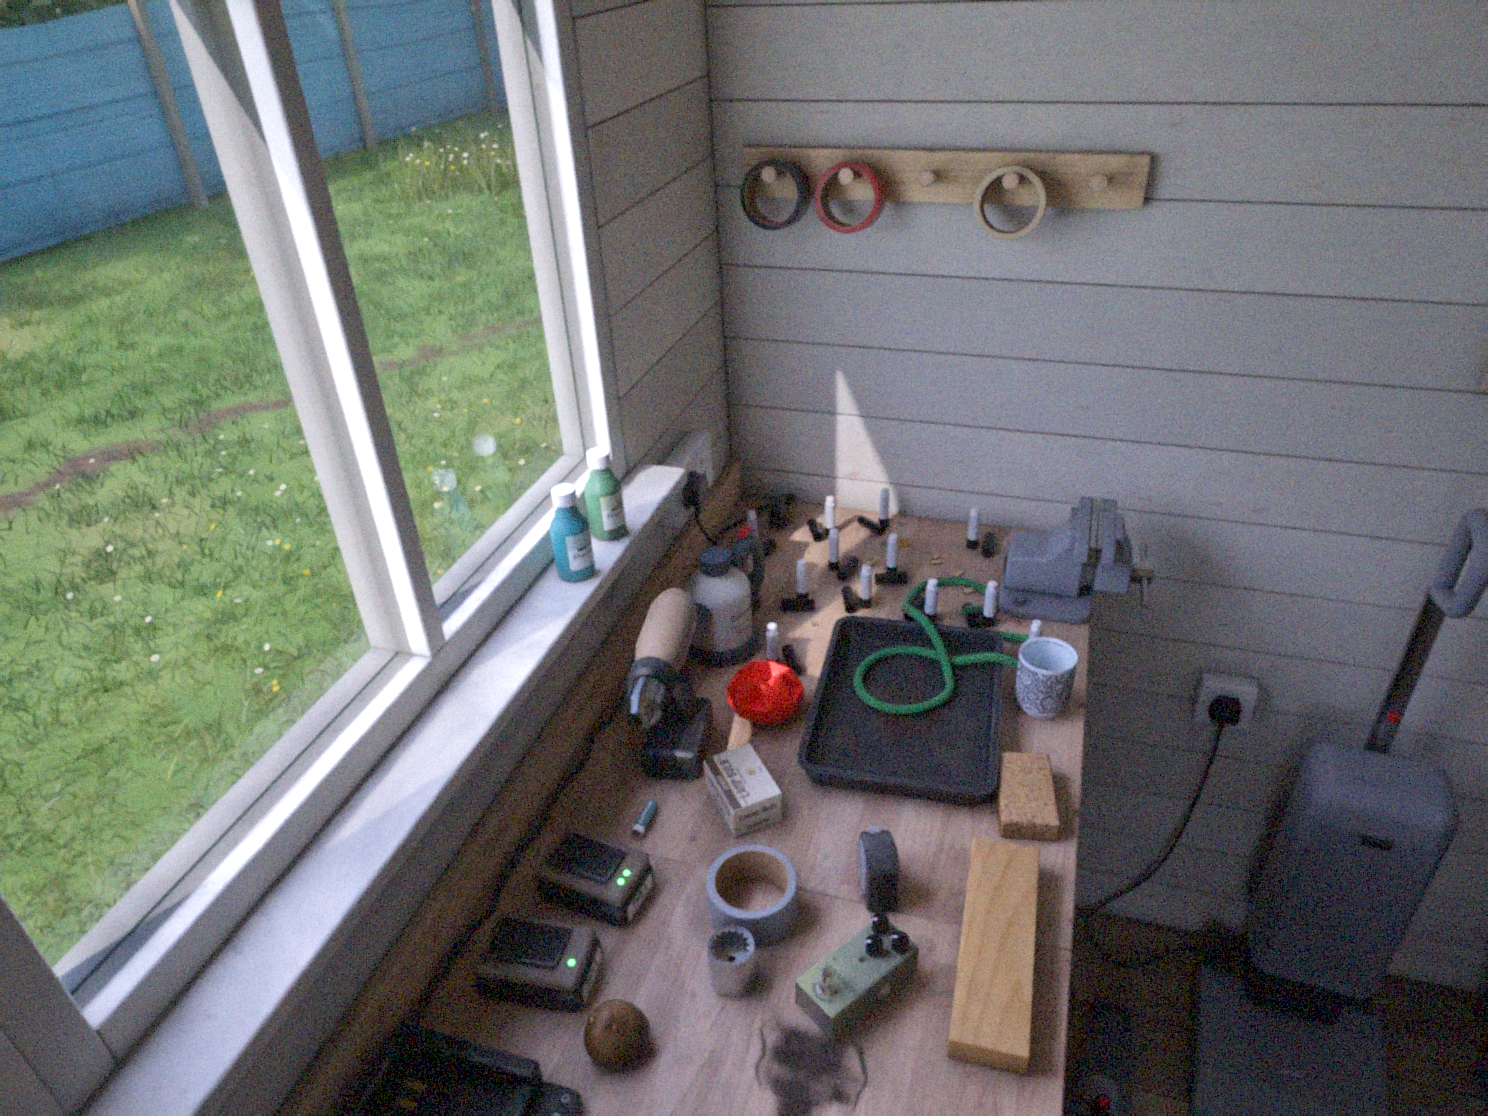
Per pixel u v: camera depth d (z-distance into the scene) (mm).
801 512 1743
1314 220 1309
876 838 1048
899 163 1408
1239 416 1471
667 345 1424
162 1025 701
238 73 699
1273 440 1474
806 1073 909
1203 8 1224
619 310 1262
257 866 779
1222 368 1442
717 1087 902
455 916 1029
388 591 937
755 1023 952
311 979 743
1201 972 1879
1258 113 1265
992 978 948
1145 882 2013
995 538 1647
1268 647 1655
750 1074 911
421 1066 907
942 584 1537
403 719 938
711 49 1420
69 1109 644
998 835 1129
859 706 1314
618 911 1033
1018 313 1488
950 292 1501
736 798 1131
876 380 1612
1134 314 1439
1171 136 1307
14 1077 600
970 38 1316
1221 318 1406
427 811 863
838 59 1378
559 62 1054
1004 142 1370
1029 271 1451
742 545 1419
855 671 1374
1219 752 1794
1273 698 1703
